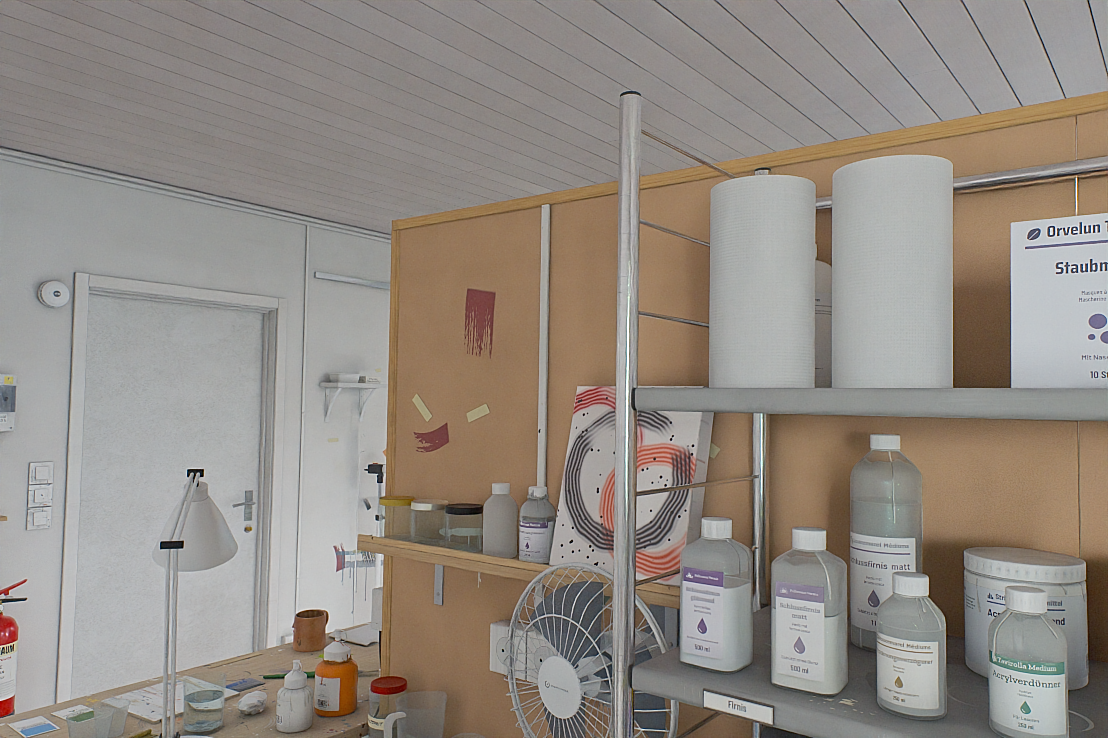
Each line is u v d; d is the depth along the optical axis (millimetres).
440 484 1652
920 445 1112
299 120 2881
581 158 3265
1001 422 1056
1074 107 1020
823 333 1118
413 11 2064
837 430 1179
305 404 4365
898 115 2744
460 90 2577
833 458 1181
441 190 3796
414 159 3317
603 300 1433
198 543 1747
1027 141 1052
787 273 911
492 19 2098
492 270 1592
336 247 4536
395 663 1708
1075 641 868
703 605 905
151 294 3731
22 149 3298
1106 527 986
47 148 3280
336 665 1761
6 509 3275
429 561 1487
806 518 1201
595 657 1081
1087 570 995
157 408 3825
